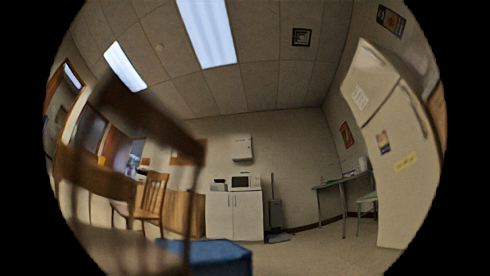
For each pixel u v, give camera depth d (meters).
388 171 0.412
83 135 0.074
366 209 0.951
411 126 0.239
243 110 2.738
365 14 0.573
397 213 0.203
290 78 1.997
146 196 0.186
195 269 0.317
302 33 1.282
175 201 1.560
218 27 1.256
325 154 2.063
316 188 1.611
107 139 1.998
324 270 0.337
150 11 0.818
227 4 0.989
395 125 0.379
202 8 0.998
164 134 0.242
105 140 1.929
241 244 1.213
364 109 0.692
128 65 1.419
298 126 2.453
